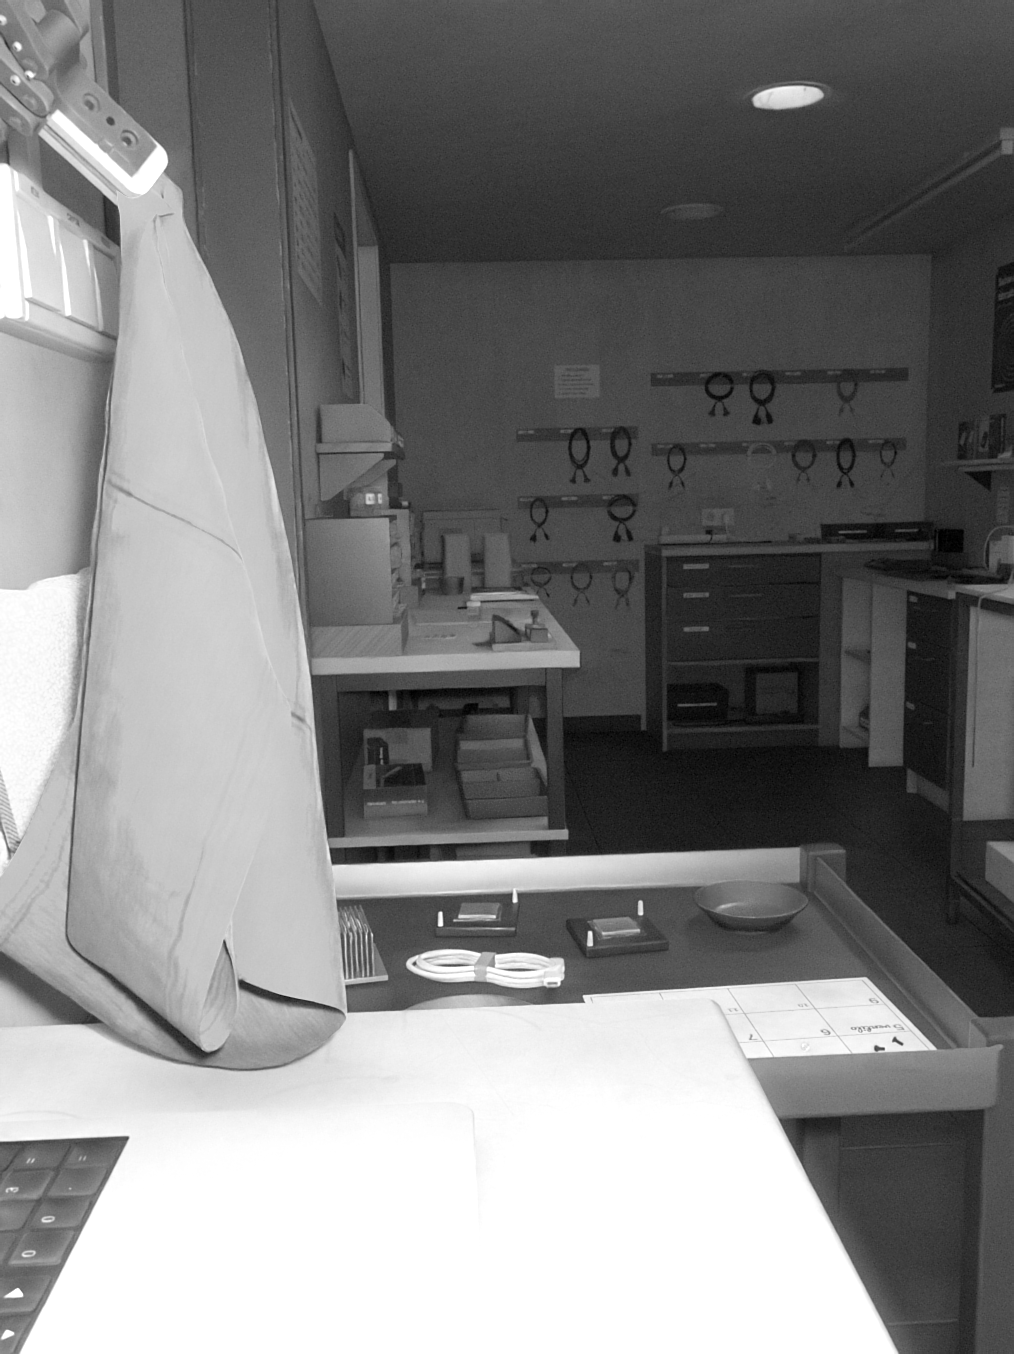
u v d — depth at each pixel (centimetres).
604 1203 44.0
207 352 45.4
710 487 572.2
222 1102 52.1
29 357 78.0
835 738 542.4
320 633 210.3
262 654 43.0
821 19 274.4
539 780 243.2
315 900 45.9
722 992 86.4
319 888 46.3
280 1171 43.6
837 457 566.6
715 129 356.6
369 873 108.9
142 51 226.4
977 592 294.2
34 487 78.2
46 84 40.8
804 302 561.0
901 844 392.0
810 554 529.3
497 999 81.8
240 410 46.0
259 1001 50.2
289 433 200.6
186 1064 55.7
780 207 458.5
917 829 408.5
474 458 565.2
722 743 543.7
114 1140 46.4
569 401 563.1
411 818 229.8
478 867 109.3
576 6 263.6
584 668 582.9
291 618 47.2
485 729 304.0
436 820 228.0
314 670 211.1
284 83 206.7
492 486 567.5
